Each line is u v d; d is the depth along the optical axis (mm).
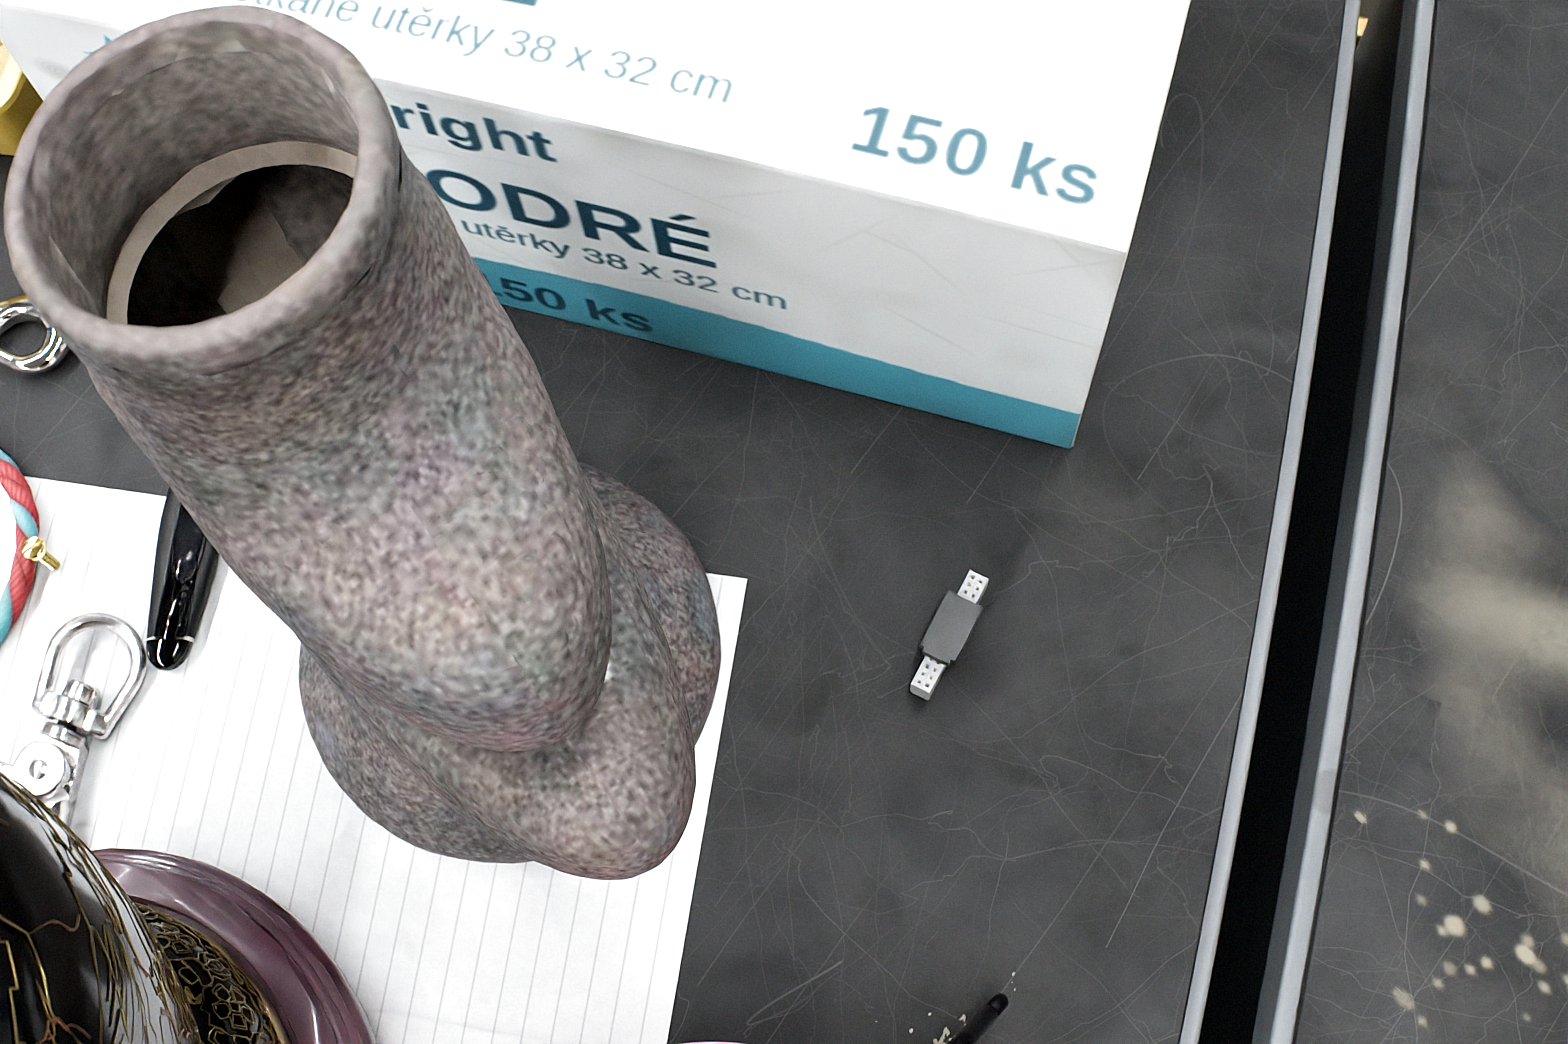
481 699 296
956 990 510
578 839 356
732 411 573
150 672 552
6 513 572
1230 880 638
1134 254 585
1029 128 453
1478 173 590
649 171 474
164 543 558
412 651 294
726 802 531
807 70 462
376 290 269
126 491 572
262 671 550
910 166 451
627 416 574
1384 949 507
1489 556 545
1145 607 545
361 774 518
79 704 538
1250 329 574
